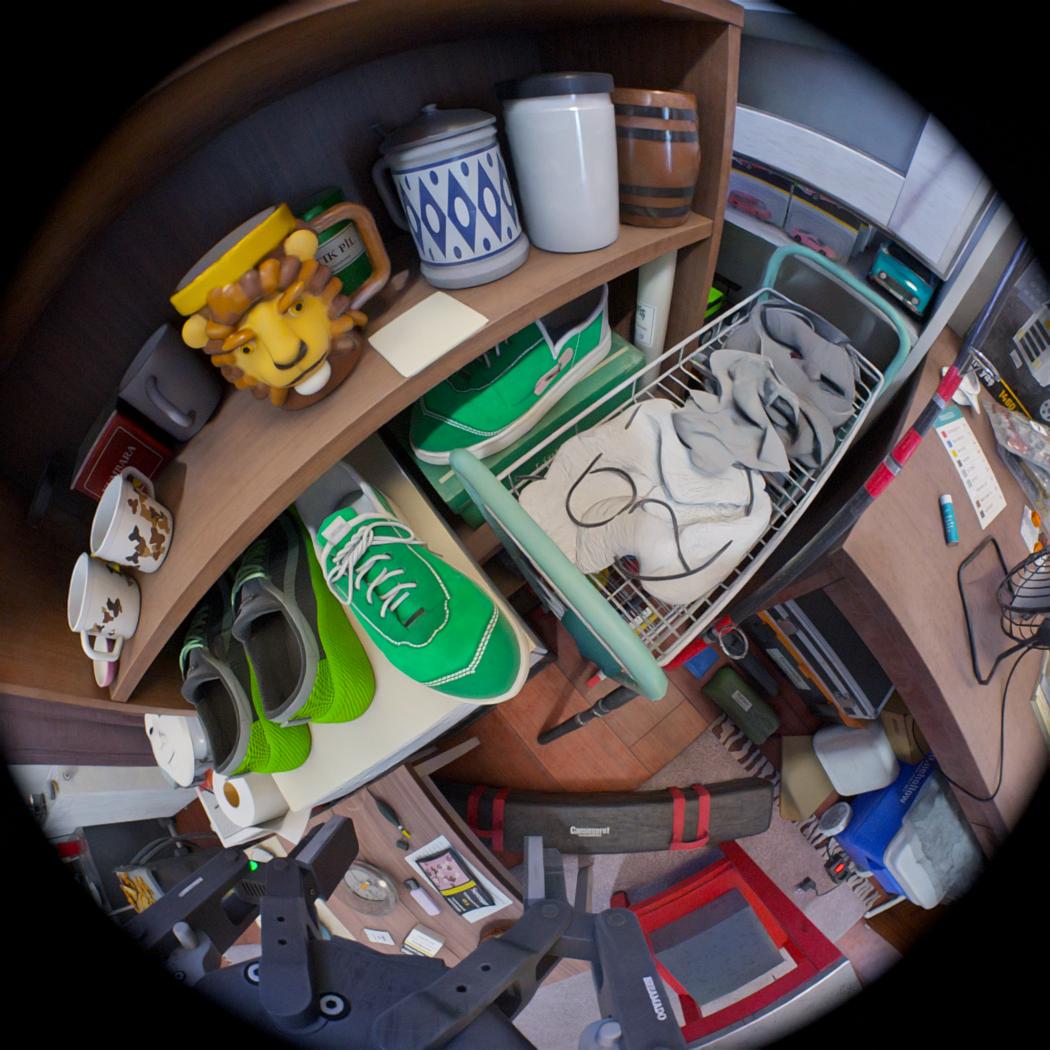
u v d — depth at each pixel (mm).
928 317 245
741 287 655
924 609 190
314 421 228
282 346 166
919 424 135
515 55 179
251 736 255
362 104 171
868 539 224
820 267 325
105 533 176
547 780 806
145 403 197
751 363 333
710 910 451
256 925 590
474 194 187
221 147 124
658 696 202
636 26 105
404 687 349
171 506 234
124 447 204
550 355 377
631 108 154
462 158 160
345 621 369
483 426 387
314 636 298
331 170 218
